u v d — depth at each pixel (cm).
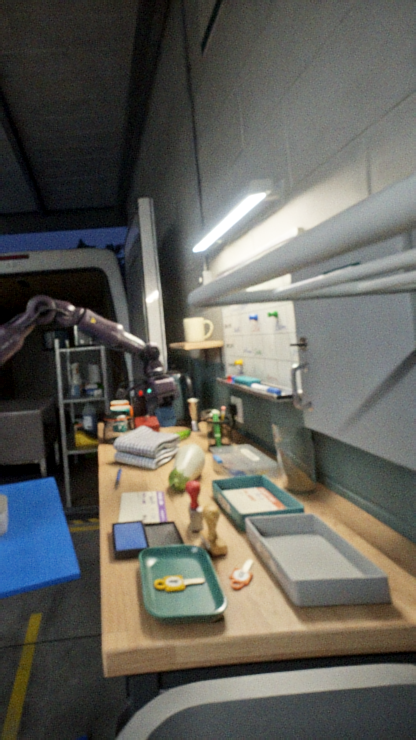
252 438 119.5
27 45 201.7
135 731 28.2
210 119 135.0
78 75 226.6
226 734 29.4
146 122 264.1
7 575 65.6
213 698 30.1
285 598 48.7
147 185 280.6
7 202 411.6
